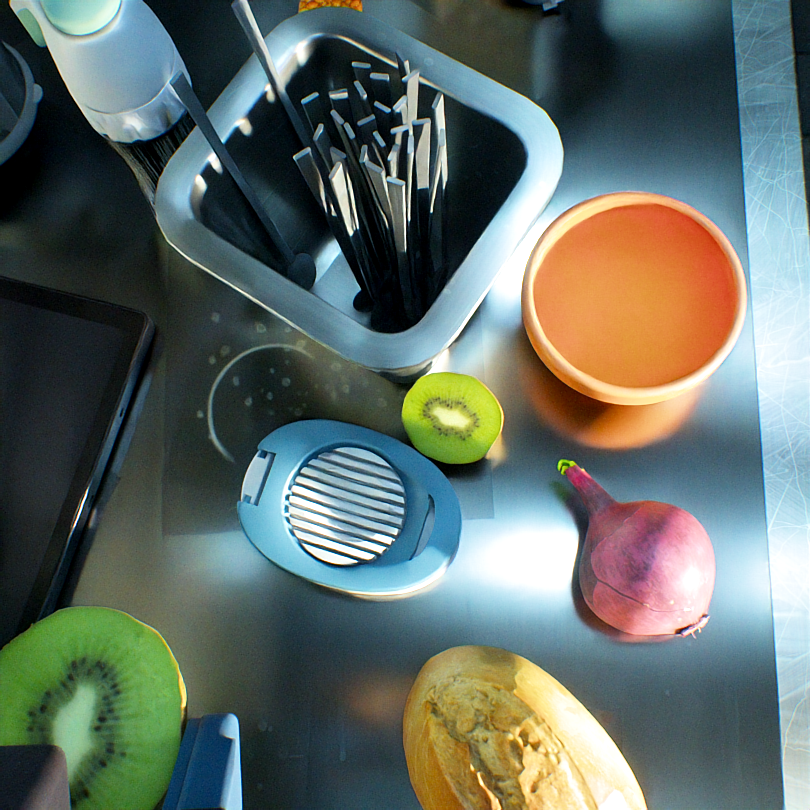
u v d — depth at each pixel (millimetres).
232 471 606
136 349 616
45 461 600
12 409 612
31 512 592
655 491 579
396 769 549
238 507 563
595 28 669
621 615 510
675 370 574
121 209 664
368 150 422
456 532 547
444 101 502
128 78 473
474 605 570
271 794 552
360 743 555
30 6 468
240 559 590
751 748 535
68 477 596
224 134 500
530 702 482
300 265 604
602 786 470
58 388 613
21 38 711
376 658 567
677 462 582
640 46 662
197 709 568
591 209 575
